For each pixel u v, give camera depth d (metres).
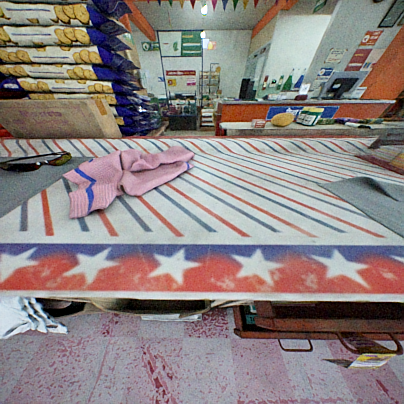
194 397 0.499
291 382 0.524
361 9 2.299
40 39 0.460
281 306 0.343
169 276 0.161
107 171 0.313
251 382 0.524
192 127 3.827
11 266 0.171
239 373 0.541
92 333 0.633
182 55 3.479
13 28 0.443
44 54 0.490
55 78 0.553
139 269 0.167
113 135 0.589
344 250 0.185
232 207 0.255
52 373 0.544
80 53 0.487
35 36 0.455
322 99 1.807
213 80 7.387
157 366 0.556
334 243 0.194
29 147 0.493
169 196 0.283
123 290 0.150
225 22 5.438
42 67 0.517
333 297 0.144
